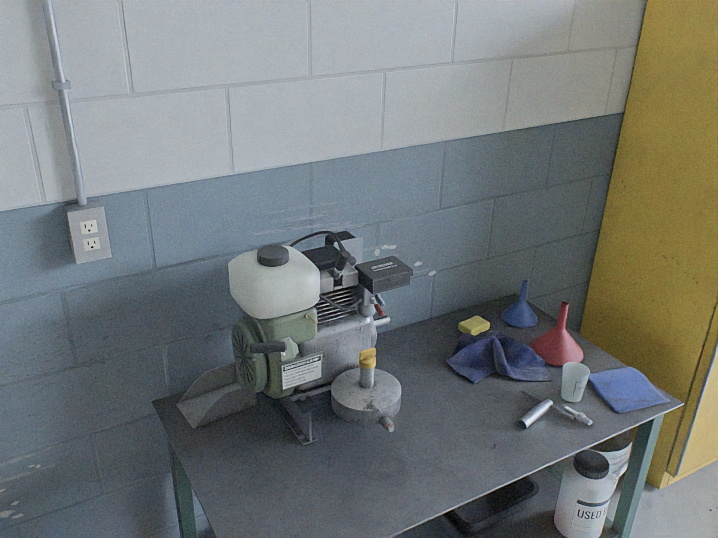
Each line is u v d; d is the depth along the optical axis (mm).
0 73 1302
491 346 1945
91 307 1586
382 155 1813
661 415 1837
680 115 2024
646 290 2265
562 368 1929
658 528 2285
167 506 1947
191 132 1531
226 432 1664
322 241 1832
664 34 2013
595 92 2109
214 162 1588
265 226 1726
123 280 1597
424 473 1560
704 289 2078
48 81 1348
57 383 1623
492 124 1957
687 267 2113
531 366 1924
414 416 1733
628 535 2049
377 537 1400
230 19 1471
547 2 1874
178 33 1431
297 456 1598
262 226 1722
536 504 2134
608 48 2059
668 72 2028
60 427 1675
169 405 1747
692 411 2216
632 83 2142
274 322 1491
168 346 1731
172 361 1755
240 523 1423
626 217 2272
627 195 2249
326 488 1513
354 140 1751
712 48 1897
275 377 1528
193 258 1663
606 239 2365
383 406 1530
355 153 1769
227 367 1795
